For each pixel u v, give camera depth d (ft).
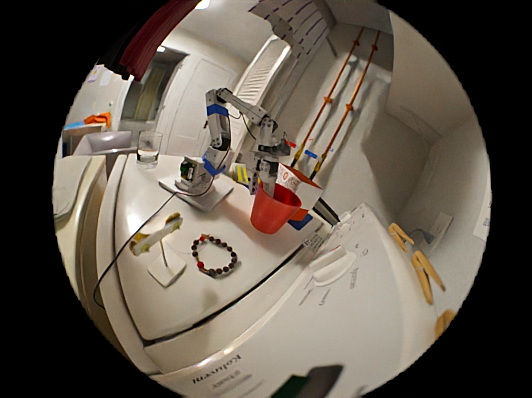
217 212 0.918
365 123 1.568
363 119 1.575
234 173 1.703
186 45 2.649
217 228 0.786
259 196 0.860
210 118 0.770
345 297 0.262
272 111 2.418
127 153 1.813
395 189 1.404
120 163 0.666
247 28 2.324
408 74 0.388
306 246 1.049
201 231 0.697
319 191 1.216
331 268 0.437
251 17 1.603
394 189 1.414
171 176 0.919
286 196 1.107
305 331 0.216
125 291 0.187
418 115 0.749
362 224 0.758
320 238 1.270
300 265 0.824
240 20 1.777
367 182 1.669
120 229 0.358
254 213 0.930
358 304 0.197
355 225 0.883
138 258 0.340
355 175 1.774
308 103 2.087
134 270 0.286
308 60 1.815
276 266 0.744
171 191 0.813
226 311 0.387
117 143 2.101
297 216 1.314
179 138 6.189
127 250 0.322
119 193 0.490
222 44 3.705
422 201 0.868
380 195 1.557
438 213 0.505
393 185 1.421
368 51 1.065
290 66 1.923
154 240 0.287
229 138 0.944
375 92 1.330
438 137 0.646
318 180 2.138
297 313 0.335
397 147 1.314
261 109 0.699
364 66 1.273
